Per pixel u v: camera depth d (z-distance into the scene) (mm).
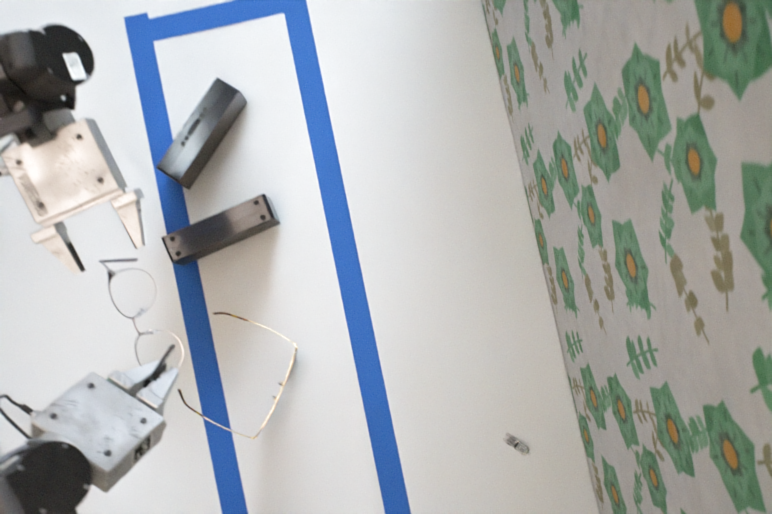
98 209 1109
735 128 460
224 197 1111
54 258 1104
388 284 1102
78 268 778
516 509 1079
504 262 1105
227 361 1094
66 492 595
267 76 1125
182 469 1082
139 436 703
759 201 450
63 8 1132
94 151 752
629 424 829
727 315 526
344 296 1101
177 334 1096
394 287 1102
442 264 1105
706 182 514
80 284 1101
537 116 943
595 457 1029
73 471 605
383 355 1095
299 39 1129
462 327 1098
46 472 592
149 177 1113
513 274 1104
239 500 1079
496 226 1109
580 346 978
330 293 1101
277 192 1112
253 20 1131
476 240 1107
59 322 1097
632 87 610
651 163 605
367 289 1102
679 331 622
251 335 1096
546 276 1093
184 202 1110
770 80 411
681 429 668
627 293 737
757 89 426
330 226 1108
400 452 1085
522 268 1105
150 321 1098
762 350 486
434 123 1120
